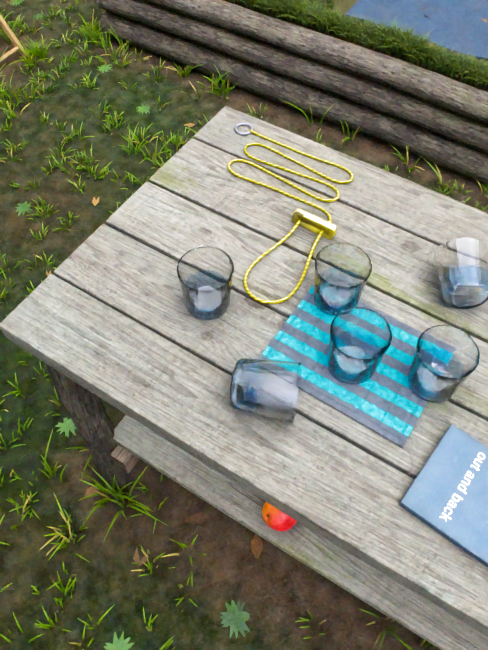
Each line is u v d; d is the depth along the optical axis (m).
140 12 2.559
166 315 1.033
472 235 1.135
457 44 2.157
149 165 2.318
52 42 2.787
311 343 0.997
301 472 0.880
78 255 1.107
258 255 1.107
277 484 0.870
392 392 0.947
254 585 1.484
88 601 1.460
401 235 1.134
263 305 1.058
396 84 2.141
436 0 2.314
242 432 0.914
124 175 2.287
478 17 2.257
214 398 0.946
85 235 2.119
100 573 1.497
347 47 2.181
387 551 0.817
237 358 0.987
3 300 1.961
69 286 1.067
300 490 0.865
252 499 1.340
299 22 2.257
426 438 0.909
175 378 0.965
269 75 2.444
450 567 0.805
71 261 1.100
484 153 2.182
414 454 0.895
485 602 0.779
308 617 1.442
